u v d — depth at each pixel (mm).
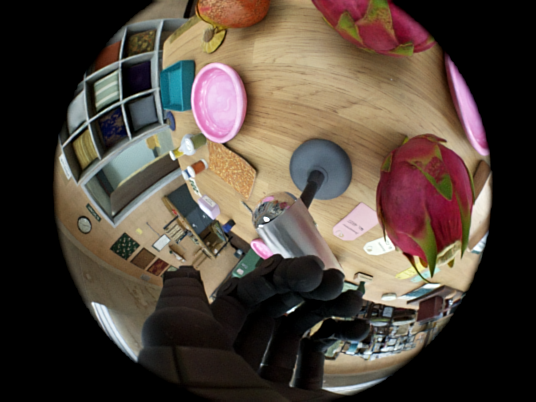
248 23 61
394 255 154
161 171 1983
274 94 131
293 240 73
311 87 107
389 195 59
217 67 110
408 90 52
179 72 166
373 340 1273
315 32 63
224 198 355
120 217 1122
